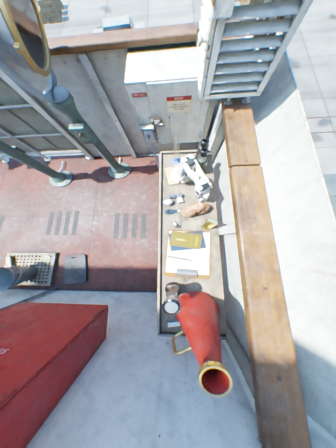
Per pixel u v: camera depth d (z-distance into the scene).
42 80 1.013
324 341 0.410
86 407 0.463
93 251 1.632
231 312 0.759
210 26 0.374
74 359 0.548
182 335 0.634
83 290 1.538
